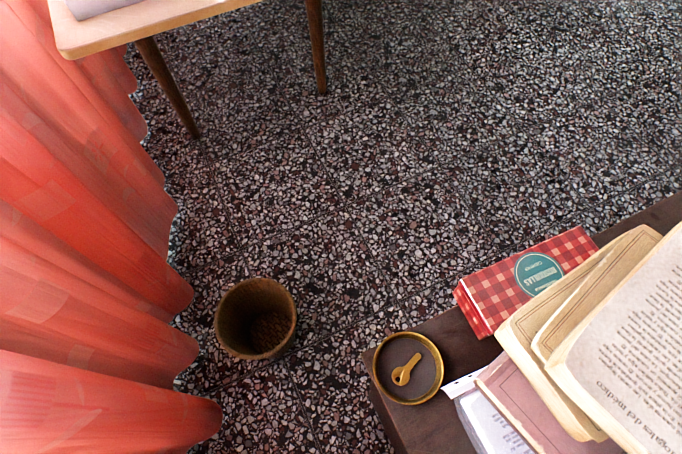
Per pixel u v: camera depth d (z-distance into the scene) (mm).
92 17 821
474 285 517
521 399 369
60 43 786
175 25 834
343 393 1178
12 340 604
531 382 369
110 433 615
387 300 1305
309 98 1706
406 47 1843
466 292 518
